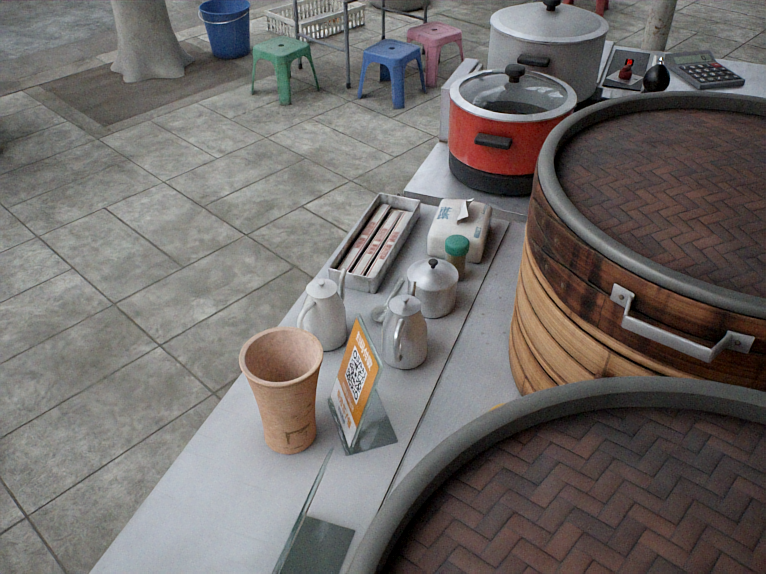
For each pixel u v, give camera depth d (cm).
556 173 86.8
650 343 71.8
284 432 88.5
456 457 51.1
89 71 394.4
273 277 244.5
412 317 98.6
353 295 117.1
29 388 203.9
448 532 47.7
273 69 394.4
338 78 383.1
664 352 71.2
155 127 337.6
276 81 380.5
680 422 55.3
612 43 203.6
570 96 135.8
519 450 53.3
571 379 83.7
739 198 77.8
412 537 47.8
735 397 55.1
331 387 100.8
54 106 357.6
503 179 137.0
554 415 55.8
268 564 79.5
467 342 107.7
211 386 204.0
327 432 94.4
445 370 103.0
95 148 321.1
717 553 44.6
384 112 348.7
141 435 190.0
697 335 68.0
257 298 235.4
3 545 164.4
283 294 237.0
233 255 254.8
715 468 50.8
